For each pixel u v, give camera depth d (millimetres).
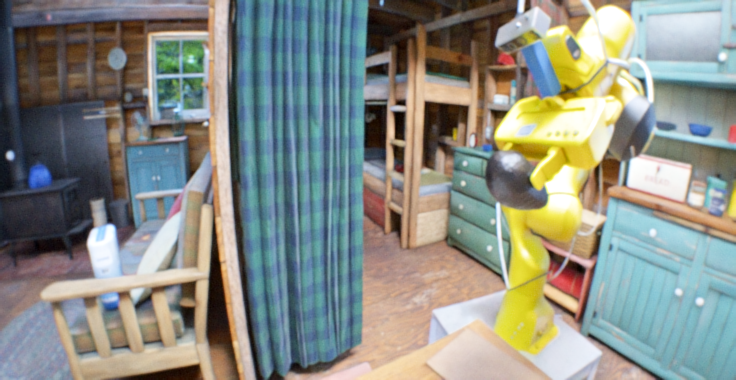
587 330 1588
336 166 1244
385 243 2988
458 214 2767
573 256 1759
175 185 2978
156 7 2744
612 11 340
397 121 4764
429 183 3056
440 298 2114
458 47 3355
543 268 677
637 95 358
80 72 2516
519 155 344
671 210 1115
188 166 3261
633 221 1324
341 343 1435
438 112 3594
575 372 616
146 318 1021
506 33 357
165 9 2806
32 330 1166
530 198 340
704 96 1158
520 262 702
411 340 1698
